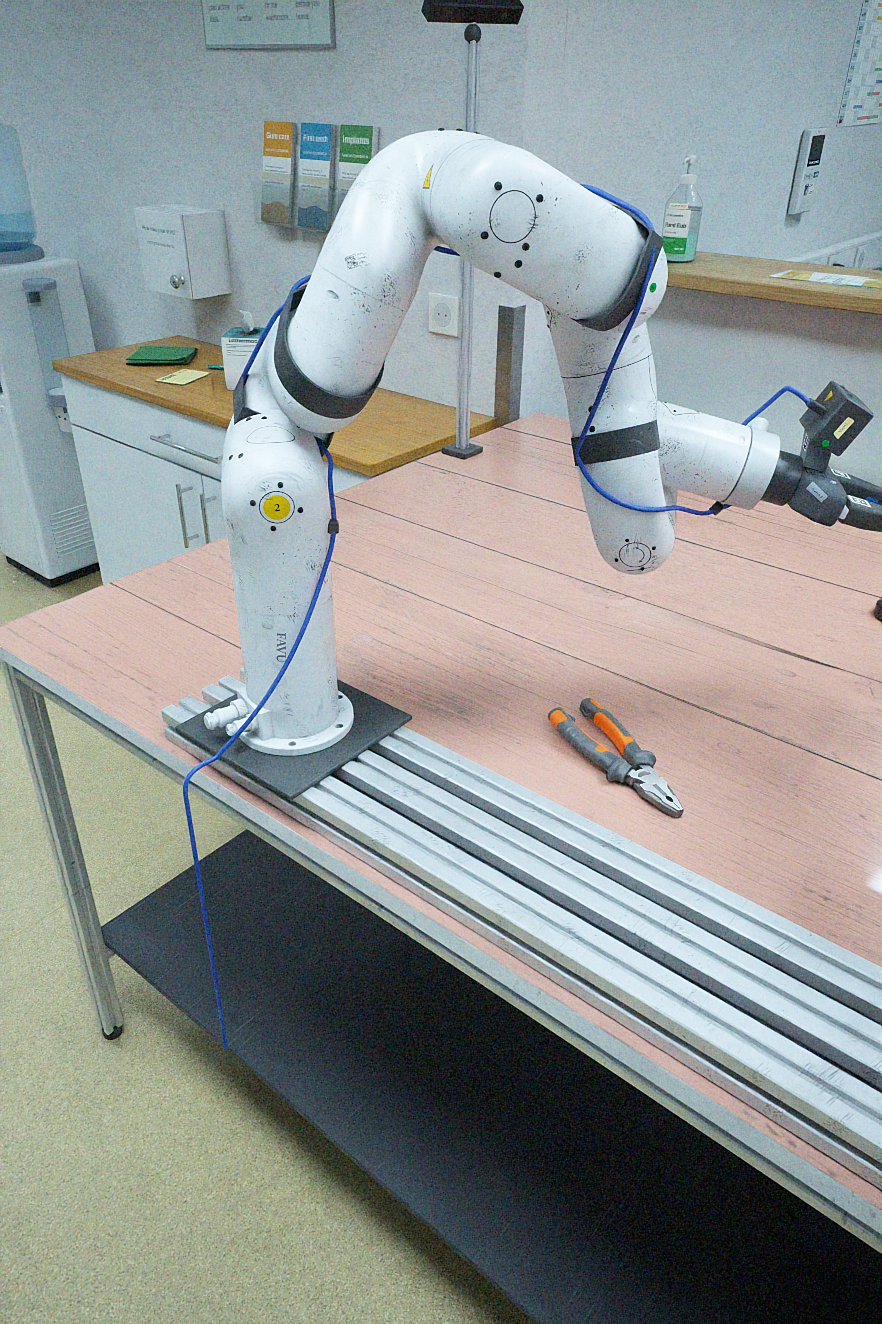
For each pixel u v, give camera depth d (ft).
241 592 2.950
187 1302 4.367
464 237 2.318
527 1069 4.522
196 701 3.472
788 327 6.594
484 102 6.115
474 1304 4.360
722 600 4.447
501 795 3.024
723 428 2.960
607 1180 4.079
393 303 2.550
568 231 2.341
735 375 6.969
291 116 7.211
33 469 9.680
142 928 5.255
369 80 6.626
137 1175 4.855
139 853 6.832
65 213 9.647
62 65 8.759
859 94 9.523
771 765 3.381
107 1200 4.751
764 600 4.448
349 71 6.707
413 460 6.471
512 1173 4.101
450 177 2.341
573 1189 4.045
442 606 4.386
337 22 6.617
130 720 3.598
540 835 2.912
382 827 2.927
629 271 2.436
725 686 3.818
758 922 2.595
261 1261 4.510
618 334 2.738
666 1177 4.093
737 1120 2.251
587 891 2.670
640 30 6.557
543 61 5.935
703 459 2.948
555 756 3.417
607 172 6.834
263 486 2.690
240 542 2.821
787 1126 2.208
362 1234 4.612
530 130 6.063
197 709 3.428
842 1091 2.162
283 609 2.928
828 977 2.425
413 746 3.276
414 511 5.346
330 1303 4.361
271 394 2.994
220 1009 3.620
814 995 2.377
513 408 6.959
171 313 9.145
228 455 2.828
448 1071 4.510
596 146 6.633
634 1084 2.503
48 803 4.573
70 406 8.494
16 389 9.270
